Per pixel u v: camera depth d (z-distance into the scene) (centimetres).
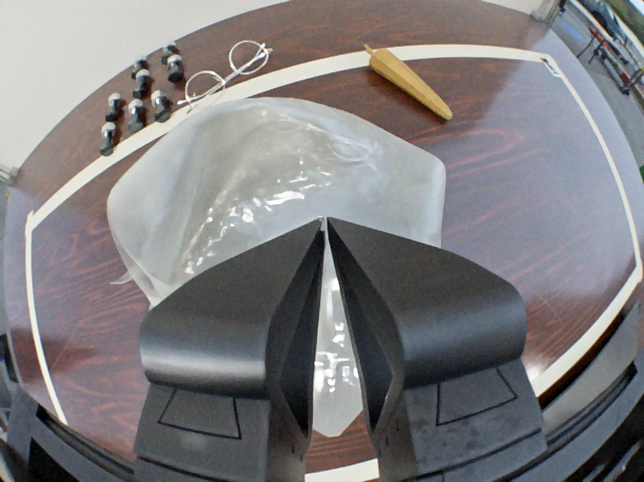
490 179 25.9
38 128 29.6
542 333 22.0
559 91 28.9
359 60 29.8
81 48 22.5
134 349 23.8
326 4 33.4
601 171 25.5
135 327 24.3
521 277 23.5
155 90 31.1
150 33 29.5
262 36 31.9
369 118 27.8
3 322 112.7
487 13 33.6
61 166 30.2
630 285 21.1
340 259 7.6
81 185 28.7
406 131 27.3
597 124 27.5
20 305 25.4
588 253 23.2
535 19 34.9
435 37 30.9
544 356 21.3
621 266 22.1
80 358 23.5
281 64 30.2
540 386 20.5
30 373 22.4
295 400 5.9
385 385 5.8
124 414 21.9
